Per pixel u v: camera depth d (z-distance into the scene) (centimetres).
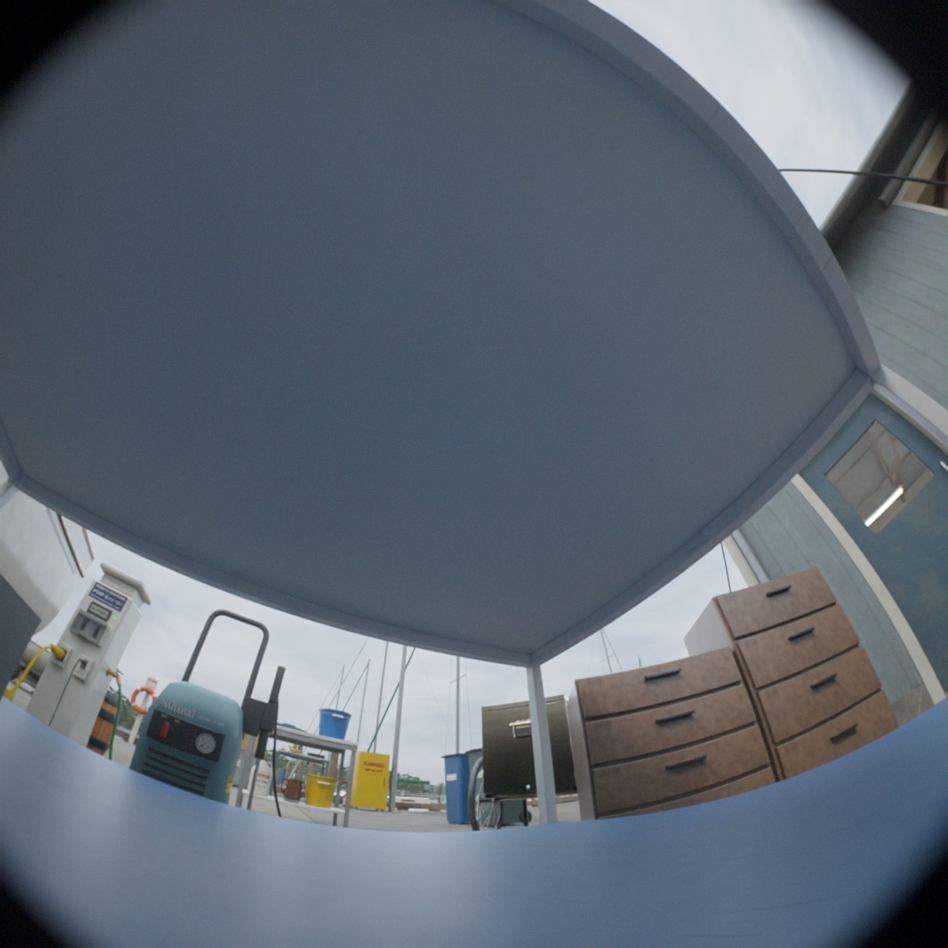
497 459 57.1
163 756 56.9
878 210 122.9
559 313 41.3
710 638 120.7
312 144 26.6
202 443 53.9
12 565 117.2
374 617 93.3
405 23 17.2
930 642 81.6
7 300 27.8
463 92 23.6
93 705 100.6
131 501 63.9
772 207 26.1
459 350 45.0
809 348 40.2
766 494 57.3
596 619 90.6
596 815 75.3
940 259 79.3
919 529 107.9
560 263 37.0
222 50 15.5
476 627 96.7
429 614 91.5
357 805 456.3
